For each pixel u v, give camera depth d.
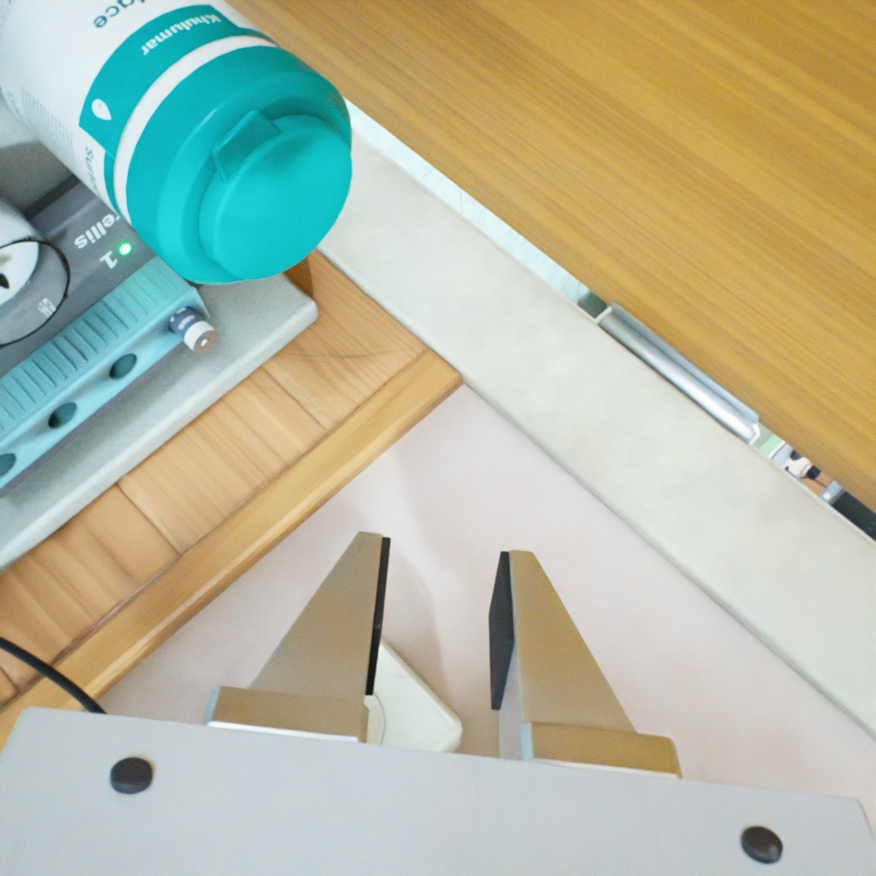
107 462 0.589
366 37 0.619
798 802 0.182
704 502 0.569
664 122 0.454
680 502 0.570
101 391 0.547
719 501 0.568
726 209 0.465
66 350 0.540
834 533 0.556
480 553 0.582
